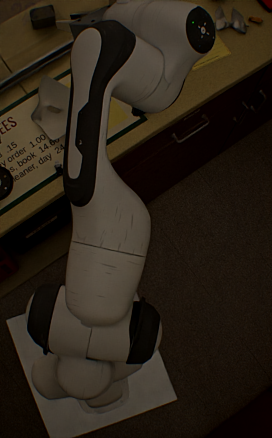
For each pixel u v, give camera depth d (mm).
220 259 2296
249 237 2328
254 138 2450
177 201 2352
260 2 1528
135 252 707
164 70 717
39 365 1067
